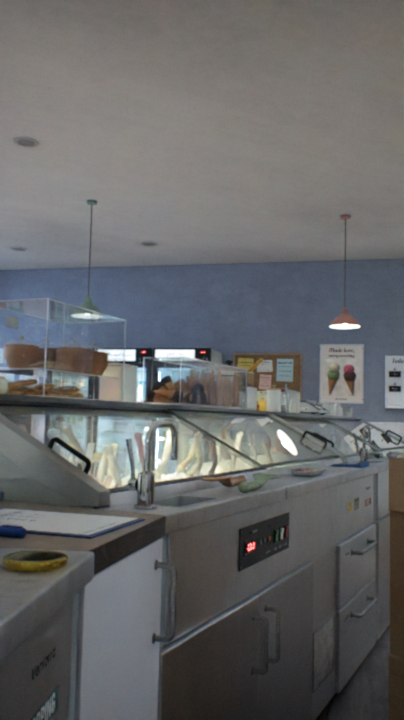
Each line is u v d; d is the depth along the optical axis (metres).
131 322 9.181
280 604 2.010
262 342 8.750
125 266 9.273
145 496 1.473
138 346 9.126
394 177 5.688
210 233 7.531
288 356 8.645
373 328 8.450
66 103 4.493
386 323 8.420
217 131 4.870
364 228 7.191
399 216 6.748
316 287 8.658
